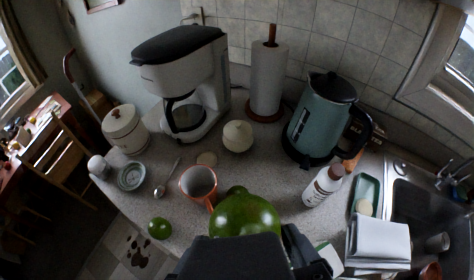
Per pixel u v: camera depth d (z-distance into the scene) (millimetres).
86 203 1106
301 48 478
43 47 964
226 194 387
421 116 379
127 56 950
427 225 425
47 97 1146
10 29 486
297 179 445
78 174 1437
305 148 437
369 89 446
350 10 320
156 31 695
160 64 316
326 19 374
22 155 544
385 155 469
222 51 427
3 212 496
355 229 294
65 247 942
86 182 1384
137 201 411
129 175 451
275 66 423
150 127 578
